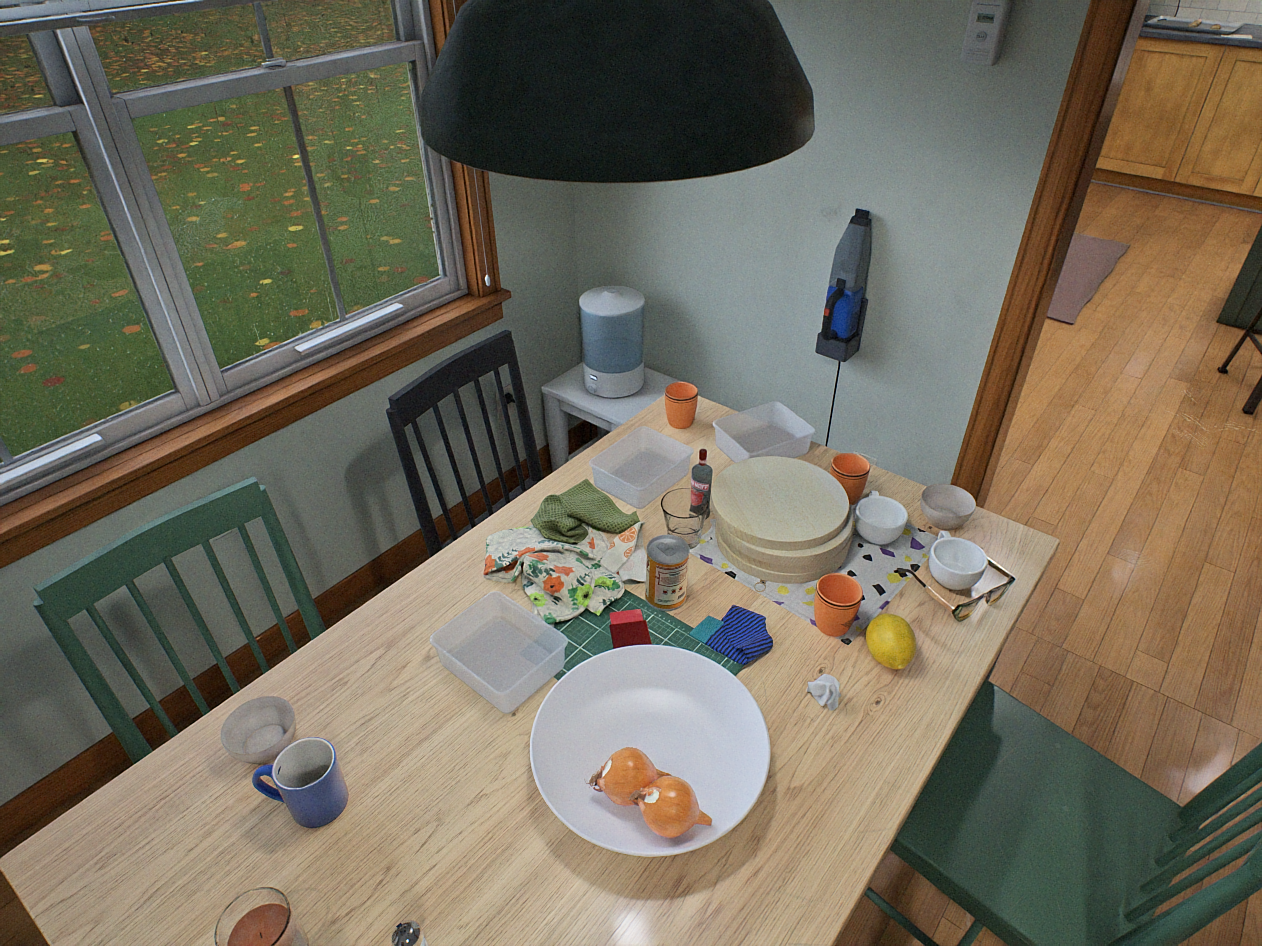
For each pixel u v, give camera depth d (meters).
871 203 1.968
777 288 2.251
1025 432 3.151
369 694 1.273
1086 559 2.589
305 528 2.219
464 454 2.612
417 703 1.259
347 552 2.373
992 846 1.379
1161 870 1.345
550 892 1.030
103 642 1.882
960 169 1.804
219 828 1.100
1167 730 2.087
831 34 1.838
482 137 0.671
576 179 0.656
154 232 1.677
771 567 1.445
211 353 1.886
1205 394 3.362
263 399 1.960
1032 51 1.614
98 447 1.766
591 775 1.105
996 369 1.953
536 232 2.491
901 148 1.862
